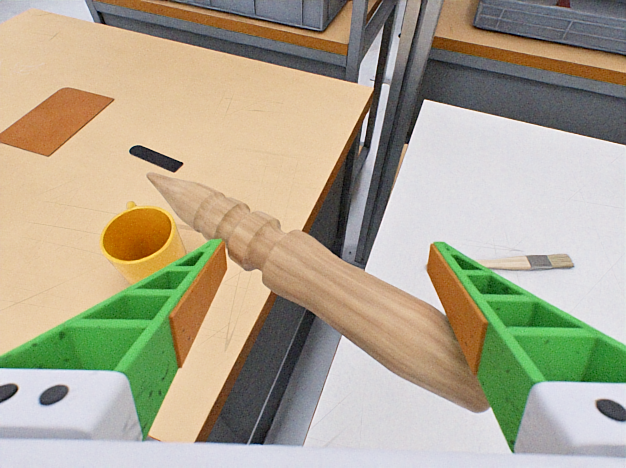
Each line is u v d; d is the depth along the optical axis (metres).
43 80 0.741
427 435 0.378
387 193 1.059
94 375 0.070
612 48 0.841
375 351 0.116
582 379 0.085
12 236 0.514
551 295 0.476
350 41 0.847
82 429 0.060
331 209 0.871
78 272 0.482
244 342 0.432
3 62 0.777
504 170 0.613
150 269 0.403
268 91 0.735
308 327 1.053
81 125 0.656
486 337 0.088
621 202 0.576
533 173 0.610
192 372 0.410
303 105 0.710
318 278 0.123
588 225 0.547
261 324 0.475
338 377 0.410
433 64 0.949
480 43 0.868
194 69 0.777
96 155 0.615
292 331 0.874
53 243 0.509
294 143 0.643
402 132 0.889
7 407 0.063
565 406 0.063
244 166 0.607
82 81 0.742
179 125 0.666
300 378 1.137
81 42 0.833
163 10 0.966
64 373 0.070
